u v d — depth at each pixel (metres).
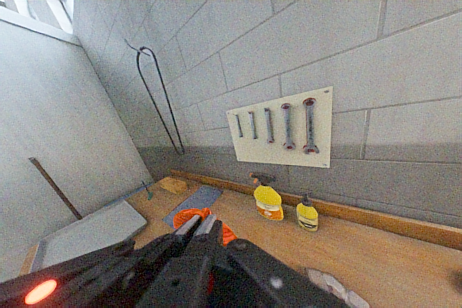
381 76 0.240
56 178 0.857
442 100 0.214
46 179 0.792
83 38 0.929
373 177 0.310
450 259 0.249
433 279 0.226
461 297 0.202
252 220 0.420
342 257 0.279
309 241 0.324
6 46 0.734
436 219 0.278
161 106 0.715
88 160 0.998
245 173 0.556
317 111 0.307
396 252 0.274
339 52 0.257
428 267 0.242
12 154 0.727
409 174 0.273
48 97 0.851
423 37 0.201
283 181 0.462
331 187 0.375
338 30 0.246
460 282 0.218
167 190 0.733
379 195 0.318
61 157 0.882
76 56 0.980
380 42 0.225
